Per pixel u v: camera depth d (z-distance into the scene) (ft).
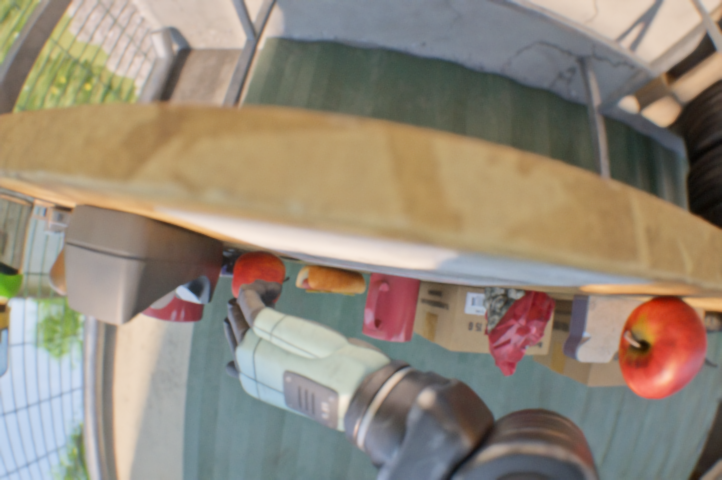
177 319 0.967
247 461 2.351
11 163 0.252
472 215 0.247
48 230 0.712
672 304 0.387
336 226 0.285
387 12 2.456
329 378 0.531
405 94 2.849
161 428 2.644
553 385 2.491
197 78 3.154
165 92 3.133
